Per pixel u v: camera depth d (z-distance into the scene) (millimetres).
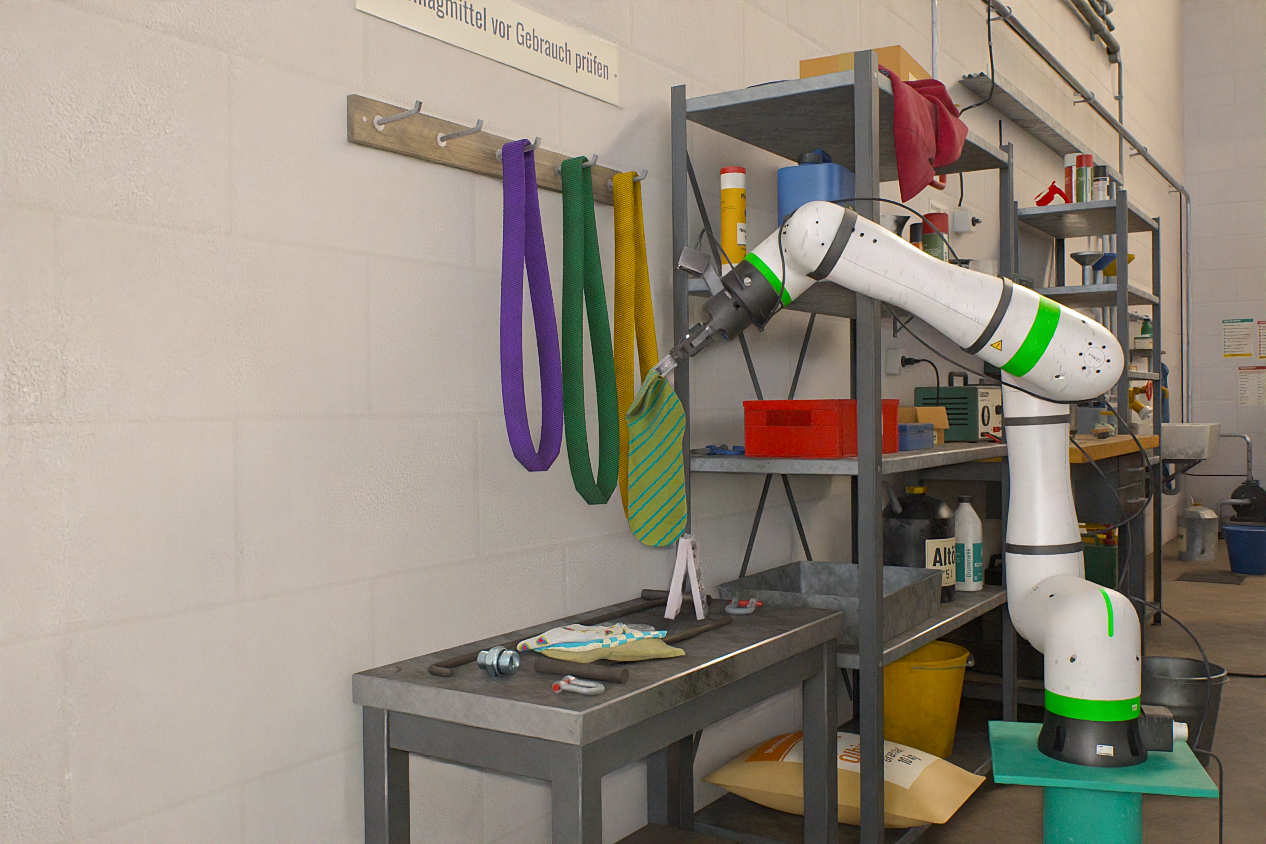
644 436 1870
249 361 1593
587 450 2069
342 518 1734
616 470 2145
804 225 1680
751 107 2406
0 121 1305
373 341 1788
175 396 1496
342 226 1735
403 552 1842
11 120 1316
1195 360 8903
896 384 3677
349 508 1746
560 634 1800
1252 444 8697
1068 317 1687
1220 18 8756
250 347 1595
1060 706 1713
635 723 1610
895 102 2312
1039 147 5190
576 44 2227
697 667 1727
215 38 1546
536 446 2129
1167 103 8230
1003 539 3074
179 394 1501
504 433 2052
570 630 1829
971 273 1703
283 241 1642
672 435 1851
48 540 1353
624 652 1723
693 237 2608
